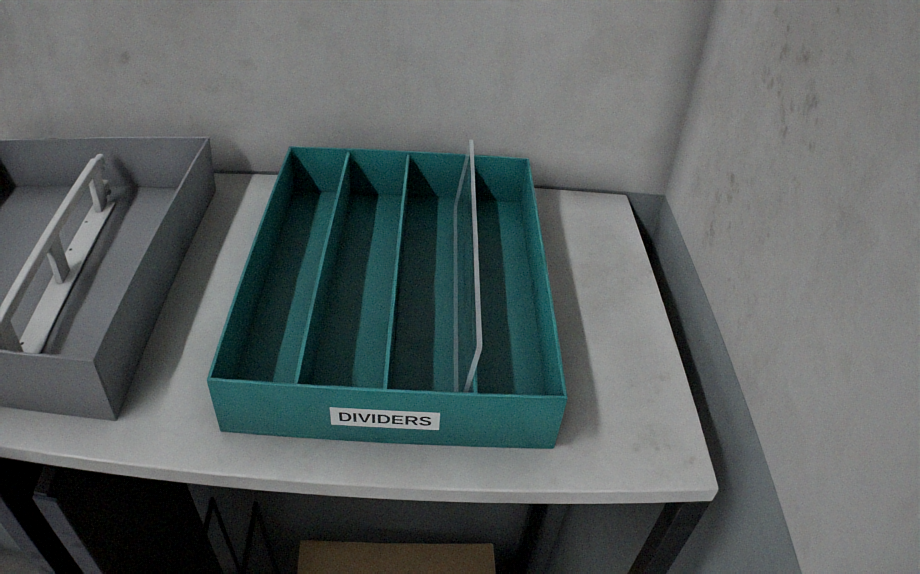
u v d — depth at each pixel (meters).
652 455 0.546
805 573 0.460
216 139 0.781
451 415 0.514
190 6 0.673
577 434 0.557
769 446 0.544
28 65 0.696
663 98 0.763
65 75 0.710
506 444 0.538
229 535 1.355
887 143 0.396
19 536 0.687
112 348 0.509
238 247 0.699
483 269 0.699
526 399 0.504
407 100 0.761
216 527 1.335
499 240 0.738
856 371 0.427
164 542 0.996
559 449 0.544
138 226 0.706
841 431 0.439
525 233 0.744
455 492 0.510
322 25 0.699
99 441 0.501
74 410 0.510
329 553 1.230
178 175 0.757
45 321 0.580
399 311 0.643
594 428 0.563
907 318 0.374
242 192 0.775
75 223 0.702
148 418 0.525
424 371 0.590
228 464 0.503
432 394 0.498
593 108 0.772
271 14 0.687
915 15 0.355
